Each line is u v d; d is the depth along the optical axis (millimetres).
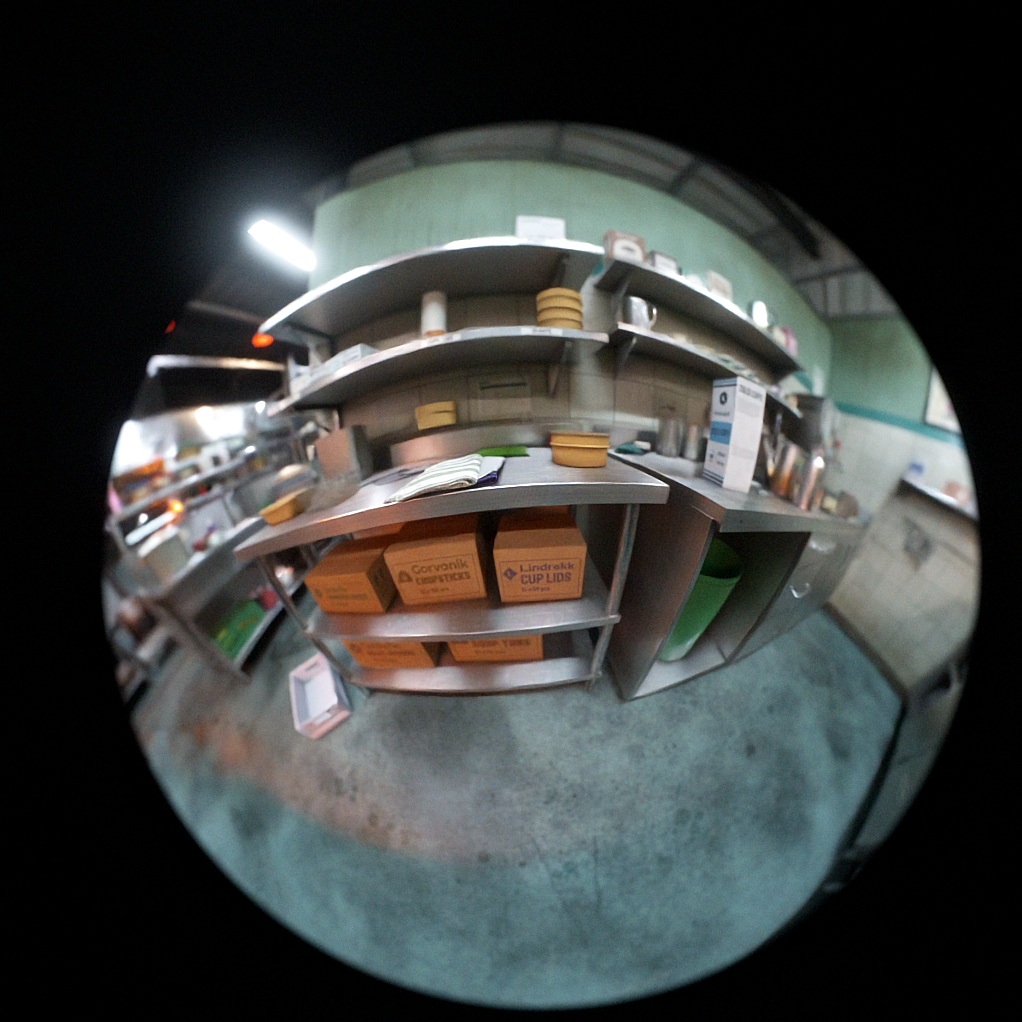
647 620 606
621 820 438
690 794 456
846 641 705
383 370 432
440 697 872
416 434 750
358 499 395
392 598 685
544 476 397
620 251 280
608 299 495
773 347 410
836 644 731
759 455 666
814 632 889
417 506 342
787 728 506
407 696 851
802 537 421
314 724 545
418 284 302
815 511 431
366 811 370
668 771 561
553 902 200
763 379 647
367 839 278
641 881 226
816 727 422
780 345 367
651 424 846
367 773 504
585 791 551
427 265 230
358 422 649
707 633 946
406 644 726
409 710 794
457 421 757
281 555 1415
